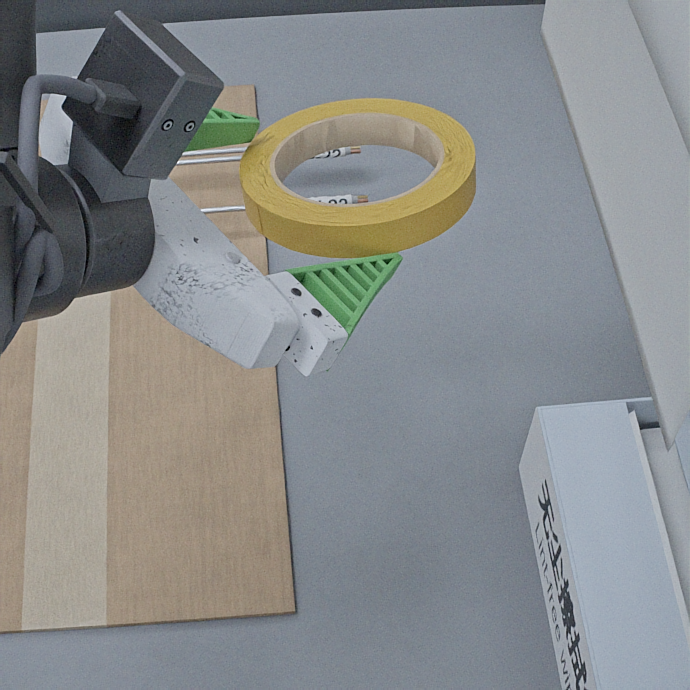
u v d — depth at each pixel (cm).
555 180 81.8
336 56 89.2
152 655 61.3
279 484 67.0
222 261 41.6
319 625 62.4
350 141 56.4
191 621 62.4
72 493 66.4
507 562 64.7
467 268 77.0
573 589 56.8
